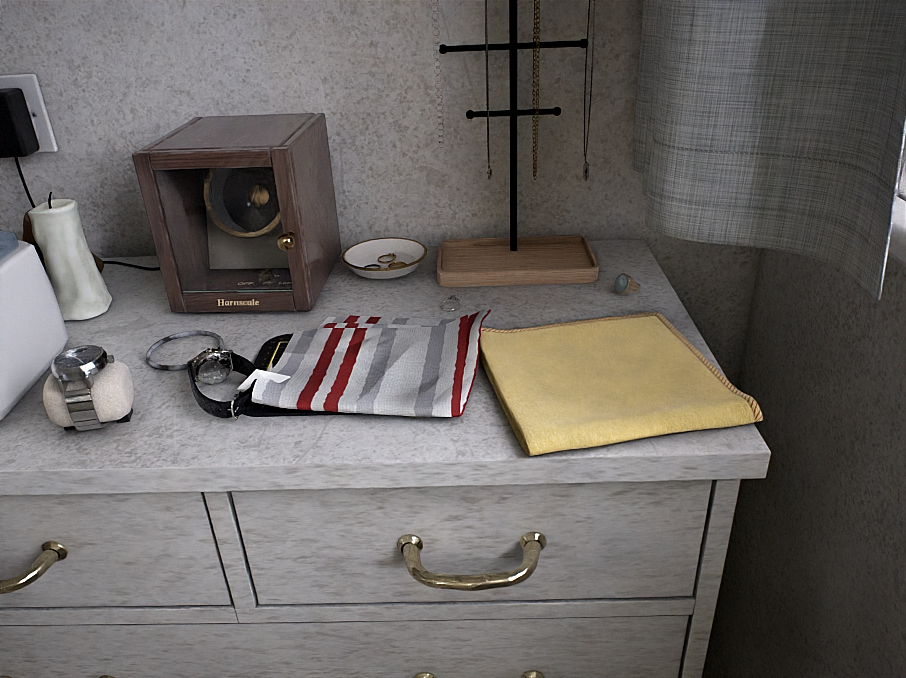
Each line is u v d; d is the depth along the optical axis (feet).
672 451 1.674
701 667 2.081
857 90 1.462
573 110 2.659
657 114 1.711
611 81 2.608
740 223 1.682
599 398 1.837
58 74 2.618
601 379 1.914
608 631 2.018
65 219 2.284
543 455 1.681
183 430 1.828
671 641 2.035
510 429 1.775
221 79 2.621
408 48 2.563
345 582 1.938
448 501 1.796
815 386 2.471
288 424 1.833
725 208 1.678
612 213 2.847
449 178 2.788
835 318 2.319
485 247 2.752
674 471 1.686
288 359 2.086
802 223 1.622
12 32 2.550
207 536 1.864
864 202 1.463
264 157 2.116
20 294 1.953
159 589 1.962
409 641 2.049
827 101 1.511
